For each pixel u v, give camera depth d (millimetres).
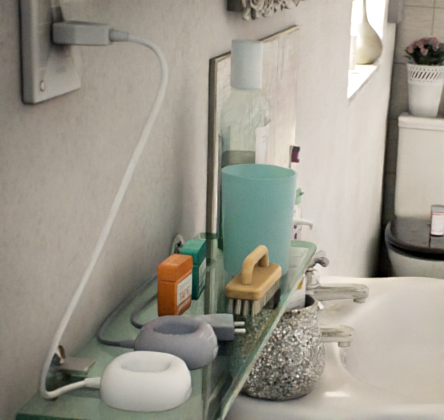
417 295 1813
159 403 747
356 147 3008
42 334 793
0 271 711
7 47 693
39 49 717
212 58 1227
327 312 1689
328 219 2499
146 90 995
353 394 1370
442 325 1812
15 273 735
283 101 1688
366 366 1731
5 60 692
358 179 3154
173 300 926
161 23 1025
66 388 771
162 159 1067
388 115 4147
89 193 866
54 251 802
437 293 1821
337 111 2486
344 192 2798
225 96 1281
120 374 750
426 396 1731
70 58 773
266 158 1129
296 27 1757
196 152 1200
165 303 928
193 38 1146
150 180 1032
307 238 2170
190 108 1158
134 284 1010
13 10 698
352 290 1682
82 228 857
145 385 745
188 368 823
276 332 1323
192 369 826
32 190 751
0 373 726
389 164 4251
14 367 748
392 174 4260
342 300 1750
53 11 736
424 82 3994
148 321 859
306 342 1338
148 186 1027
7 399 742
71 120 813
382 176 4124
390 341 1782
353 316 1697
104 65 876
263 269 1008
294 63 1764
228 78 1288
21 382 763
